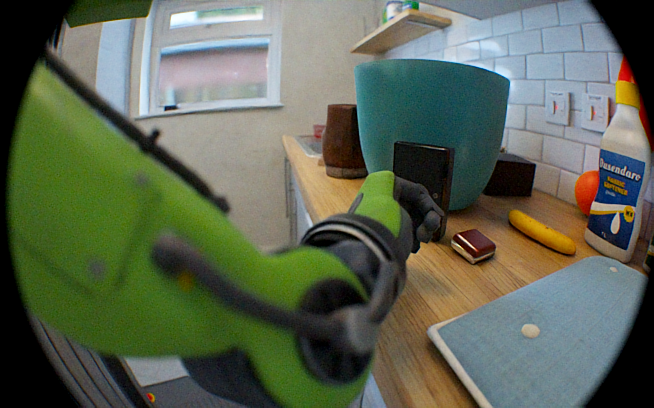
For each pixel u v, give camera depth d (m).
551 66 0.545
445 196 0.354
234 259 0.078
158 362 1.070
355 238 0.153
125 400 0.359
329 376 0.078
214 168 1.909
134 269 0.054
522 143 0.716
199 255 0.061
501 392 0.115
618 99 0.242
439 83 0.376
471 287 0.264
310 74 1.855
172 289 0.060
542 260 0.303
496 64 0.769
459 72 0.363
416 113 0.404
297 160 0.956
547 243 0.330
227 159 1.911
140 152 0.079
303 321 0.072
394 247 0.152
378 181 0.229
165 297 0.058
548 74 0.564
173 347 0.060
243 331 0.071
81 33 0.994
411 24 1.056
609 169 0.278
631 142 0.227
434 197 0.358
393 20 1.066
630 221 0.239
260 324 0.074
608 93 0.381
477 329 0.165
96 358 0.316
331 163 0.719
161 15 1.621
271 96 2.006
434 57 1.143
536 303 0.171
